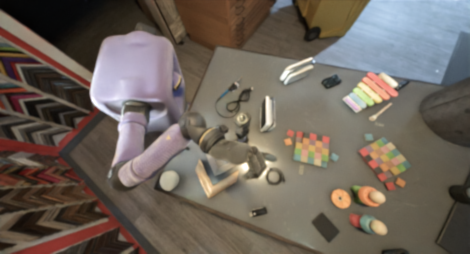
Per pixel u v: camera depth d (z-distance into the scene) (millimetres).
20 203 998
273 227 676
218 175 771
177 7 1833
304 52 2009
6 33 1055
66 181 1396
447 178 675
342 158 742
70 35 2575
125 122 575
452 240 595
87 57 2362
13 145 1395
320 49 2000
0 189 993
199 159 789
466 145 694
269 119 736
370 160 711
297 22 2192
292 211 689
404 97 813
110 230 1257
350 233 643
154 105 691
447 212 635
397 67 1811
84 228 1156
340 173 721
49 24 2731
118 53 688
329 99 849
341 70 902
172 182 741
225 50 1036
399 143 740
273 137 808
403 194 670
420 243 611
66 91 1477
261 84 922
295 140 787
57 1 2948
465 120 630
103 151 1811
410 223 635
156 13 1843
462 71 1713
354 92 792
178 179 773
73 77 1489
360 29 2046
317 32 1923
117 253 1129
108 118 1957
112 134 1875
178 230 1464
